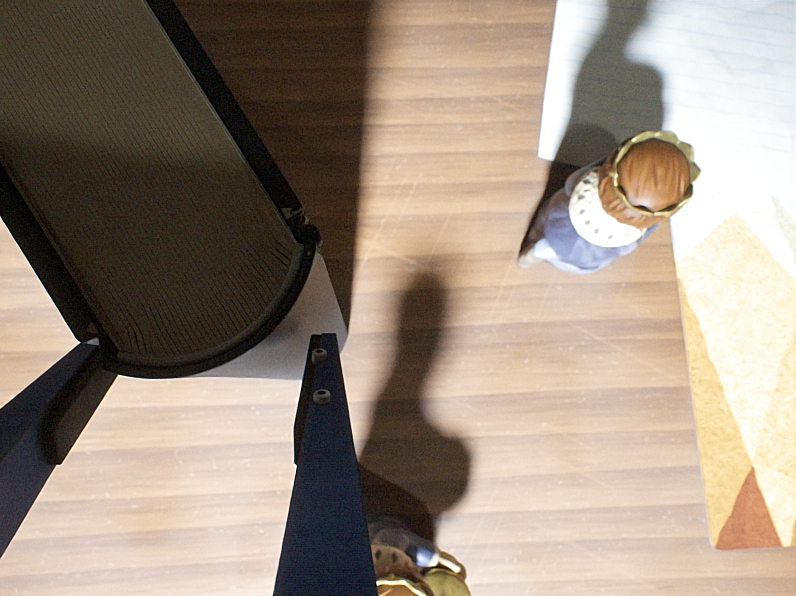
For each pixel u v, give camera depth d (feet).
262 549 1.123
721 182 1.189
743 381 1.165
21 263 1.145
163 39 0.404
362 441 1.142
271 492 1.130
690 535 1.150
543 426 1.156
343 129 1.183
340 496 0.328
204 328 0.393
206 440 1.133
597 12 1.214
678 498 1.155
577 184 1.006
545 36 1.210
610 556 1.143
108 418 1.130
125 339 0.389
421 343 1.159
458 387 1.155
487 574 1.133
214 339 0.391
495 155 1.190
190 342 0.390
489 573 1.133
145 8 0.405
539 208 1.185
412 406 1.150
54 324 1.139
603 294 1.177
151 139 0.398
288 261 0.396
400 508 1.136
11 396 1.127
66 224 0.392
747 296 1.177
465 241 1.176
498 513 1.141
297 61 1.190
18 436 0.368
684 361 1.173
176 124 0.399
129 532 1.117
